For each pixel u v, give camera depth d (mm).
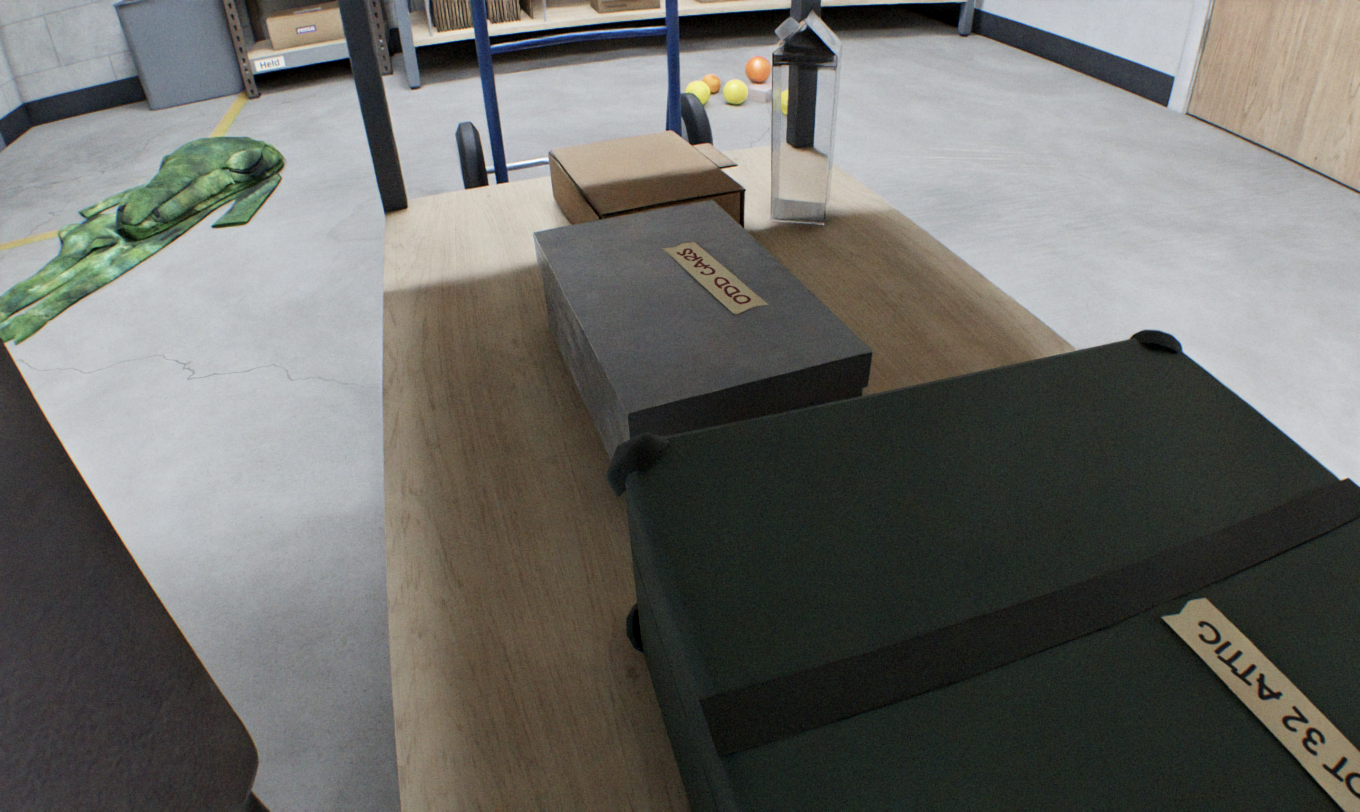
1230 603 297
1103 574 315
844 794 246
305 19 2496
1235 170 1771
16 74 2457
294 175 1835
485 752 423
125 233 1547
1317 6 1644
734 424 406
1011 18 2777
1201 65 2043
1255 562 313
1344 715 248
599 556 544
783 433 399
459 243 959
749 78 2190
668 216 750
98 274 1420
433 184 1725
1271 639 280
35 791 195
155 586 791
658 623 359
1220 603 298
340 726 663
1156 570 314
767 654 293
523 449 639
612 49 2774
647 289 634
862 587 317
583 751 424
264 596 785
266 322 1252
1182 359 444
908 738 261
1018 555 327
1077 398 416
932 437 393
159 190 1590
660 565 332
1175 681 270
